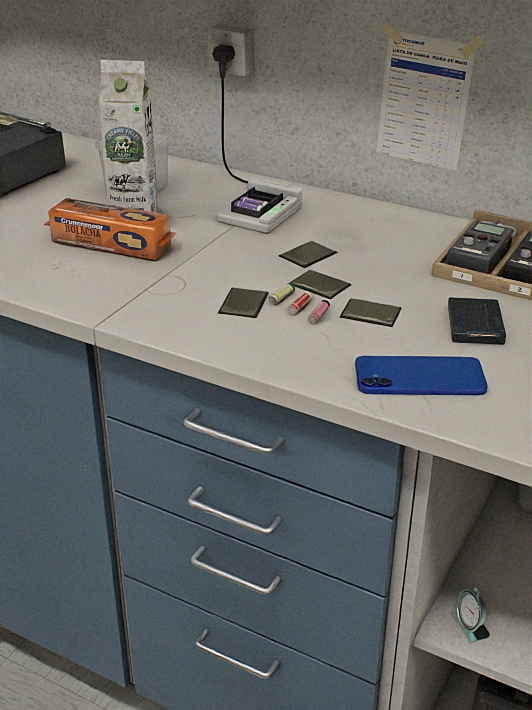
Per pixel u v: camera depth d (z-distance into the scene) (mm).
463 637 1377
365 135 1657
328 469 1246
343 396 1171
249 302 1358
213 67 1702
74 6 1828
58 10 1851
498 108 1520
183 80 1787
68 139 1929
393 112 1610
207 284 1413
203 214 1624
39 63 1937
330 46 1610
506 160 1555
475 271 1405
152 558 1533
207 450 1344
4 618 1871
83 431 1463
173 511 1448
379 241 1539
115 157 1513
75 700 1859
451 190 1627
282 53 1660
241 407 1270
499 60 1483
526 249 1408
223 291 1395
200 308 1352
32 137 1720
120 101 1467
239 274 1440
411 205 1678
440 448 1111
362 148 1672
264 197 1617
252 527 1320
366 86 1613
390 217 1618
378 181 1688
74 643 1785
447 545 1414
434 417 1135
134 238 1463
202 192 1704
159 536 1496
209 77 1756
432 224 1595
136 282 1417
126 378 1355
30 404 1496
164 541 1496
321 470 1253
